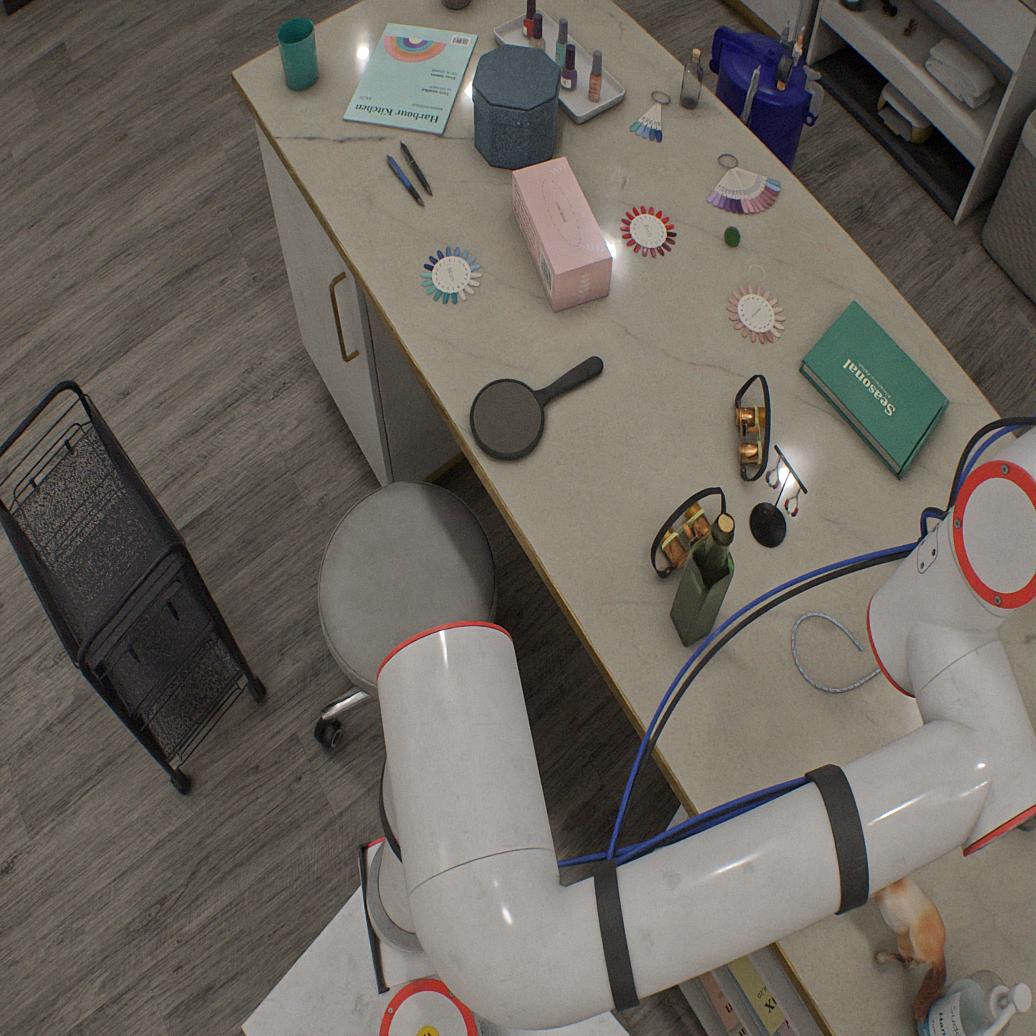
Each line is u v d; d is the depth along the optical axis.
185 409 2.202
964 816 0.494
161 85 2.837
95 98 2.831
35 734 1.813
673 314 1.305
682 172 1.448
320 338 1.943
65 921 1.636
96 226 2.522
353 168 1.448
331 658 1.910
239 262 2.427
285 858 1.719
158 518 1.465
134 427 2.179
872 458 1.198
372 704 1.866
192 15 3.038
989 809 0.488
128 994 1.581
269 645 1.921
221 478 2.110
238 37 2.946
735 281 1.339
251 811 1.759
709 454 1.197
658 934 0.511
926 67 2.453
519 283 1.329
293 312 2.339
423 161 1.453
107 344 2.305
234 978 1.610
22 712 1.835
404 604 1.462
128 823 1.737
